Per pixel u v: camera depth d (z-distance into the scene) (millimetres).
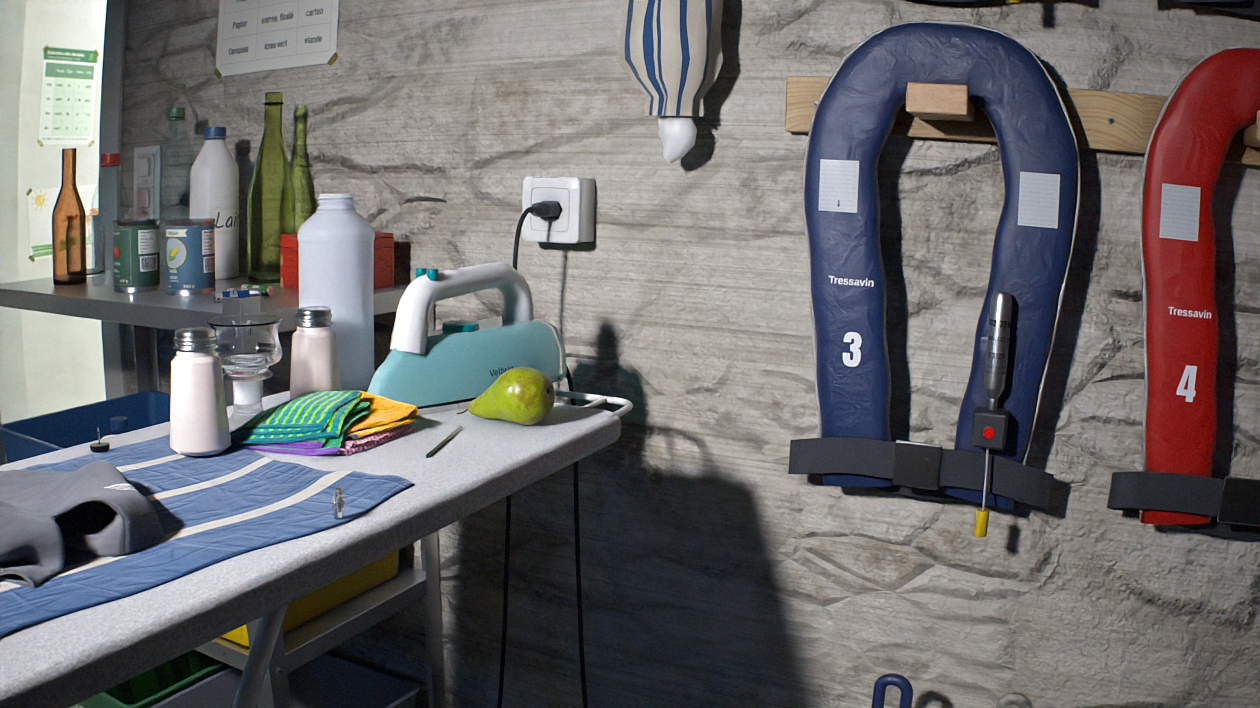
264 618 859
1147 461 1021
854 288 1128
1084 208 1071
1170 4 985
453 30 1386
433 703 1542
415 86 1427
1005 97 1025
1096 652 1130
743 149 1236
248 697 830
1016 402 1069
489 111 1380
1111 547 1108
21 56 2288
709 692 1369
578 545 1251
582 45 1306
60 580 518
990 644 1189
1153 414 1006
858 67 1090
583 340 1370
